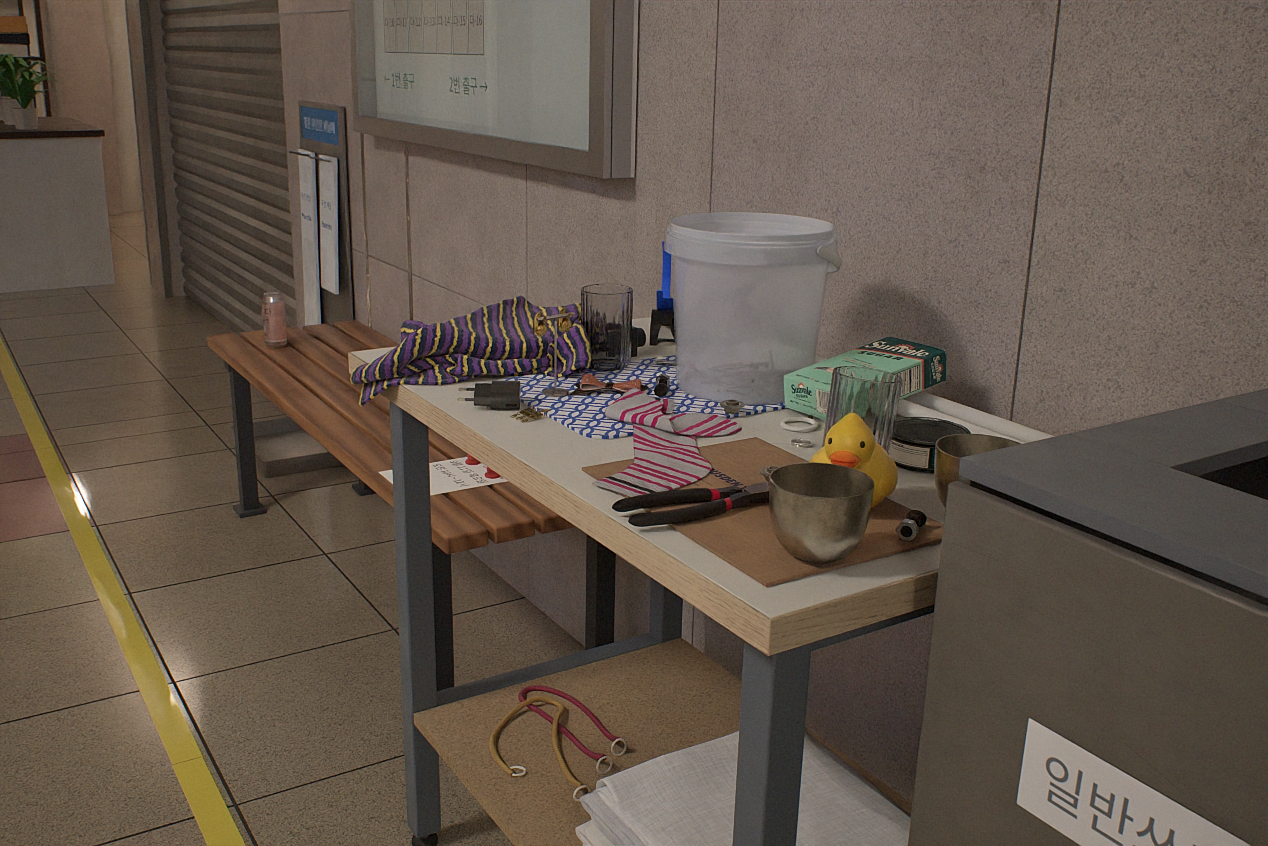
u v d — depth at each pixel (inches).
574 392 54.80
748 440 48.93
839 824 51.43
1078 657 30.62
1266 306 43.34
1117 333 48.91
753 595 35.26
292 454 136.27
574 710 67.29
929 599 37.37
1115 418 49.57
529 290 93.52
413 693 66.31
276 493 124.80
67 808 72.53
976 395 55.92
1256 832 26.93
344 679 88.43
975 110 53.56
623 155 77.22
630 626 87.30
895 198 58.58
